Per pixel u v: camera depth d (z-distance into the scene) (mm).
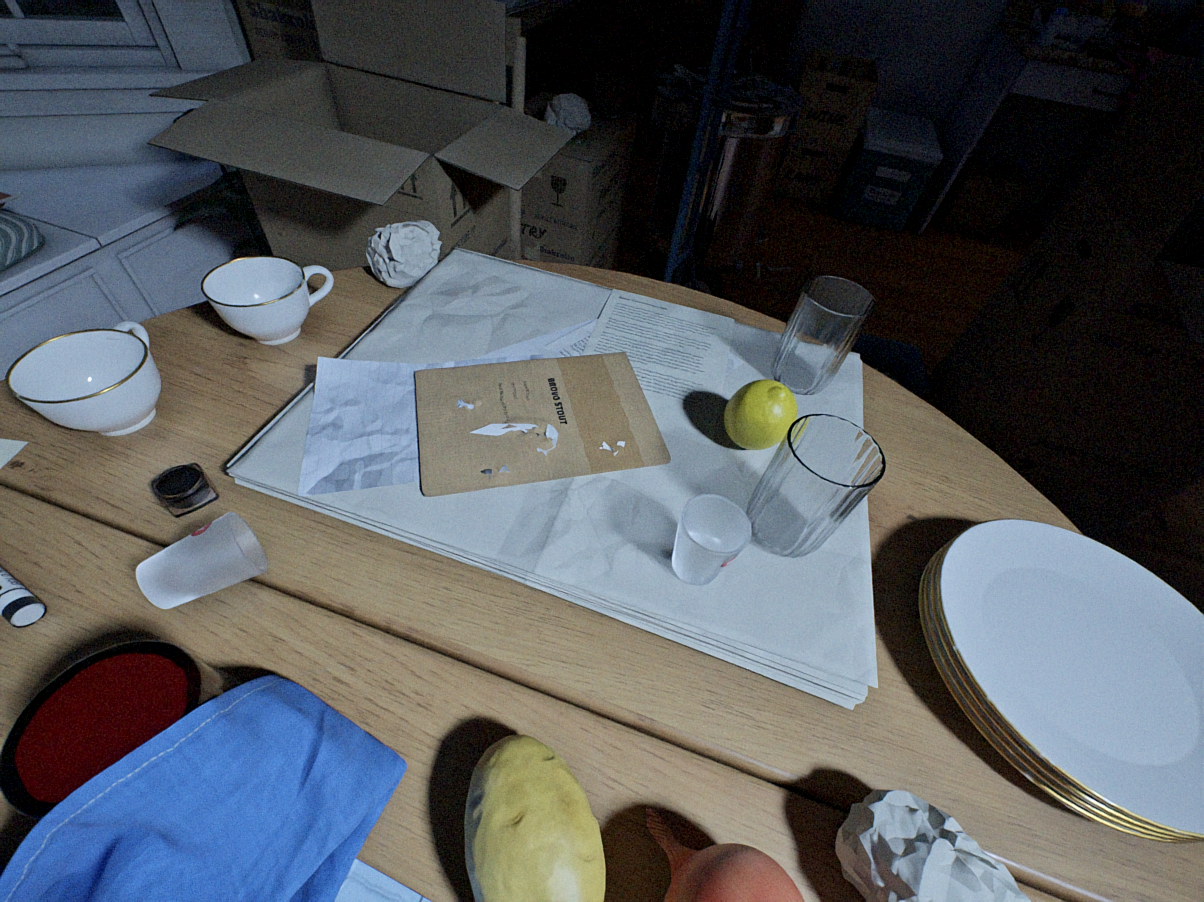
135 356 454
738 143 1699
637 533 409
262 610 363
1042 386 1228
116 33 1261
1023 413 1288
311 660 346
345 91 1120
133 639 343
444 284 597
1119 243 1103
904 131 2528
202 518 403
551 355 535
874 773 337
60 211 1210
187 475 404
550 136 1005
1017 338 1347
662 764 328
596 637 375
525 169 903
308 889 268
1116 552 418
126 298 1282
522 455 442
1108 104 2099
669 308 612
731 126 1666
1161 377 1135
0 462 416
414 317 553
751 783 327
